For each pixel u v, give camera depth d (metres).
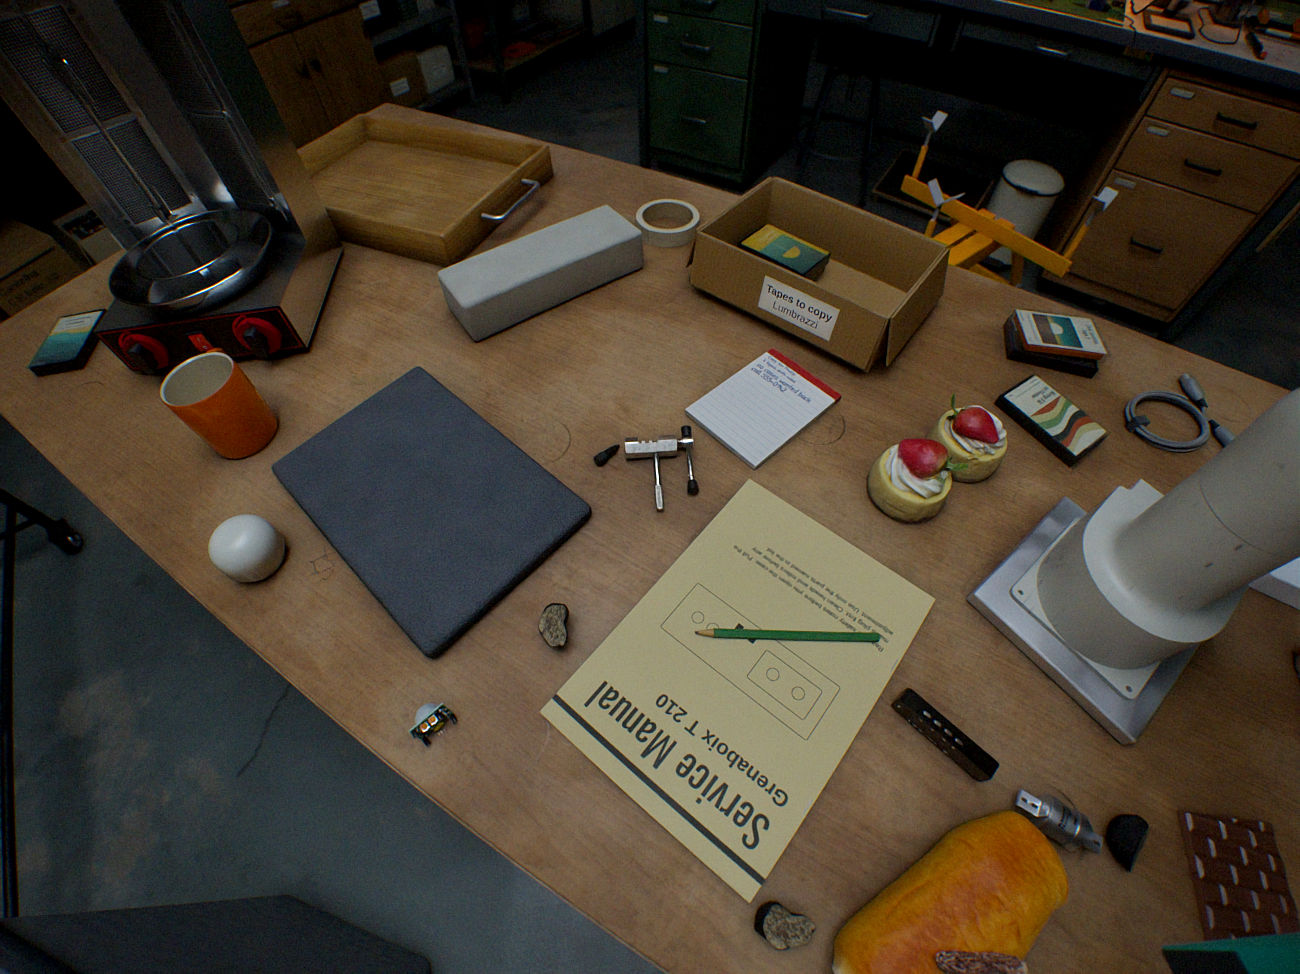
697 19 1.904
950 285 0.764
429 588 0.490
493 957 0.956
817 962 0.356
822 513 0.556
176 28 0.501
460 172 0.926
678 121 2.239
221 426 0.552
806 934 0.350
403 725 0.444
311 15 1.964
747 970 0.354
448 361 0.678
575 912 0.999
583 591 0.511
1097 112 1.992
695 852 0.390
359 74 2.226
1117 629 0.408
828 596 0.501
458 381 0.658
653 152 2.426
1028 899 0.327
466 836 1.069
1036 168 1.863
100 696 1.203
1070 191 2.070
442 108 2.948
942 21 1.598
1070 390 0.652
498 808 0.411
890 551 0.533
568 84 3.105
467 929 0.980
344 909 0.992
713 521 0.545
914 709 0.427
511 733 0.442
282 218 0.679
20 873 0.997
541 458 0.595
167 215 0.587
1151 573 0.385
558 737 0.441
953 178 2.303
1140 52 1.374
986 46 2.030
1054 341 0.654
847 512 0.557
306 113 2.116
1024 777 0.419
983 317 0.726
